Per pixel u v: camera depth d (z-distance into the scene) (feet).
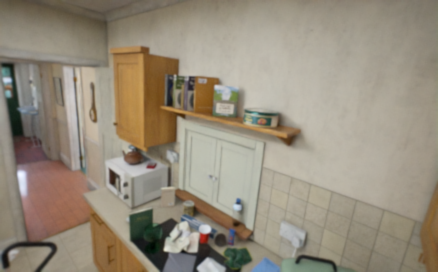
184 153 6.004
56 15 6.952
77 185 12.035
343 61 3.249
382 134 3.051
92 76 9.695
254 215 4.656
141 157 6.026
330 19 3.291
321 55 3.437
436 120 2.678
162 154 6.742
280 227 4.181
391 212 3.083
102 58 8.268
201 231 4.604
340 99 3.340
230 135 4.809
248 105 4.458
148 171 5.744
